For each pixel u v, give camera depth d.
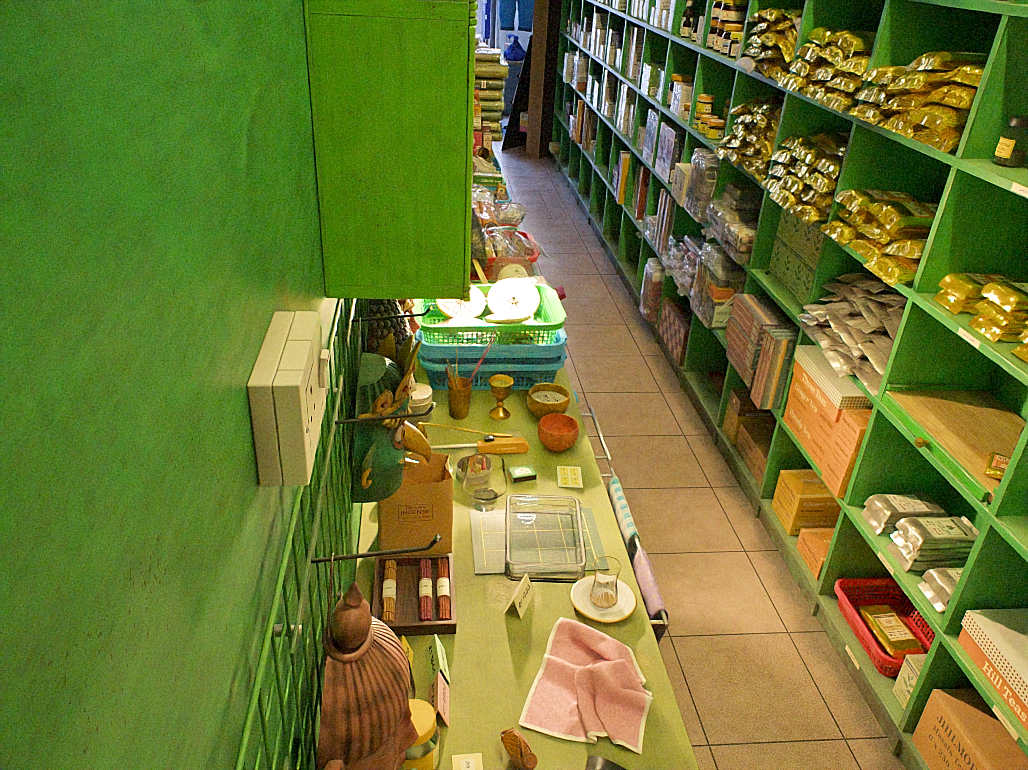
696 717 2.020
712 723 2.008
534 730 1.145
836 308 2.169
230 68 0.519
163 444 0.377
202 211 0.447
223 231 0.494
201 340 0.442
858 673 2.125
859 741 1.989
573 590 1.373
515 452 1.744
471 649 1.267
